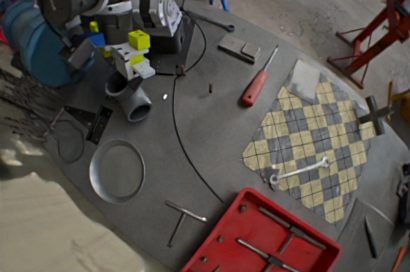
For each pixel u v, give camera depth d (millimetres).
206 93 404
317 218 335
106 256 270
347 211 331
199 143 383
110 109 407
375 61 1335
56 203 292
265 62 415
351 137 365
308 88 393
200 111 397
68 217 287
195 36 440
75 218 302
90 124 403
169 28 327
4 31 257
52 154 396
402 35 594
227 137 382
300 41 1395
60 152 396
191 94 406
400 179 329
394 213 311
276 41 428
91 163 352
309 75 400
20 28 228
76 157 391
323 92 391
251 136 380
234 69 414
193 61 424
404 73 1296
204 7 464
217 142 381
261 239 332
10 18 251
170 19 311
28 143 371
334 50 1368
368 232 303
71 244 232
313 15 1468
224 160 373
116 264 268
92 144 395
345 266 299
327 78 399
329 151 362
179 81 414
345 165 353
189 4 470
